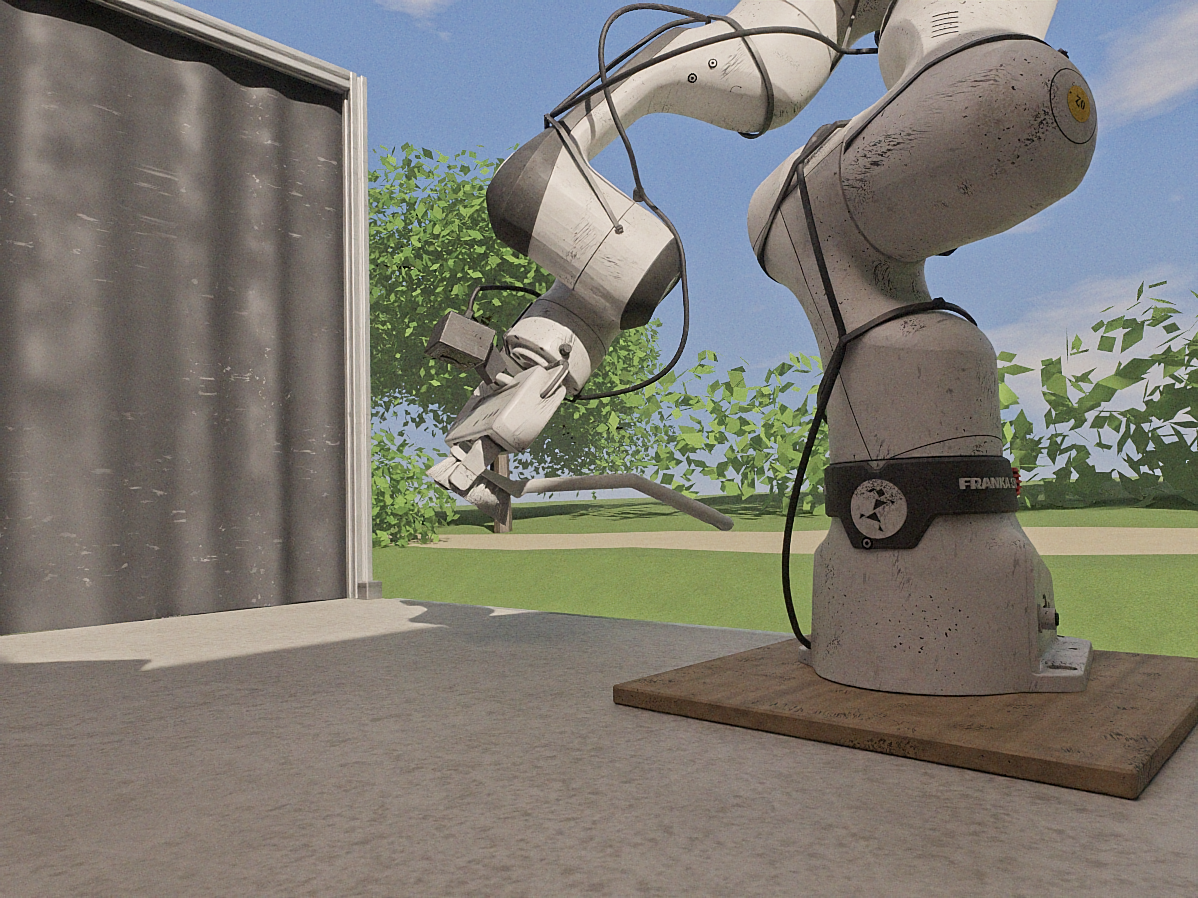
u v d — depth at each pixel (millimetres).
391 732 493
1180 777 372
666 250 713
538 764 421
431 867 303
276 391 1260
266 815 361
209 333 1199
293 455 1287
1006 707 456
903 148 506
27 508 1033
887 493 514
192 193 1199
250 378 1249
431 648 797
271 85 1297
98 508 1076
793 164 581
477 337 749
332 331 1340
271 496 1244
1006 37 500
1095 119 478
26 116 1065
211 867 309
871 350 529
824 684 528
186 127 1201
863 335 535
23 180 1058
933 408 512
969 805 346
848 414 543
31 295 1053
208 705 581
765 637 799
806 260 581
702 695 508
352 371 1324
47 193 1071
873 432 527
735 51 730
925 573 504
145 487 1126
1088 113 470
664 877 288
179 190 1190
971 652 491
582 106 726
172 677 690
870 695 494
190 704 586
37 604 1030
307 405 1310
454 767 421
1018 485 583
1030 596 498
